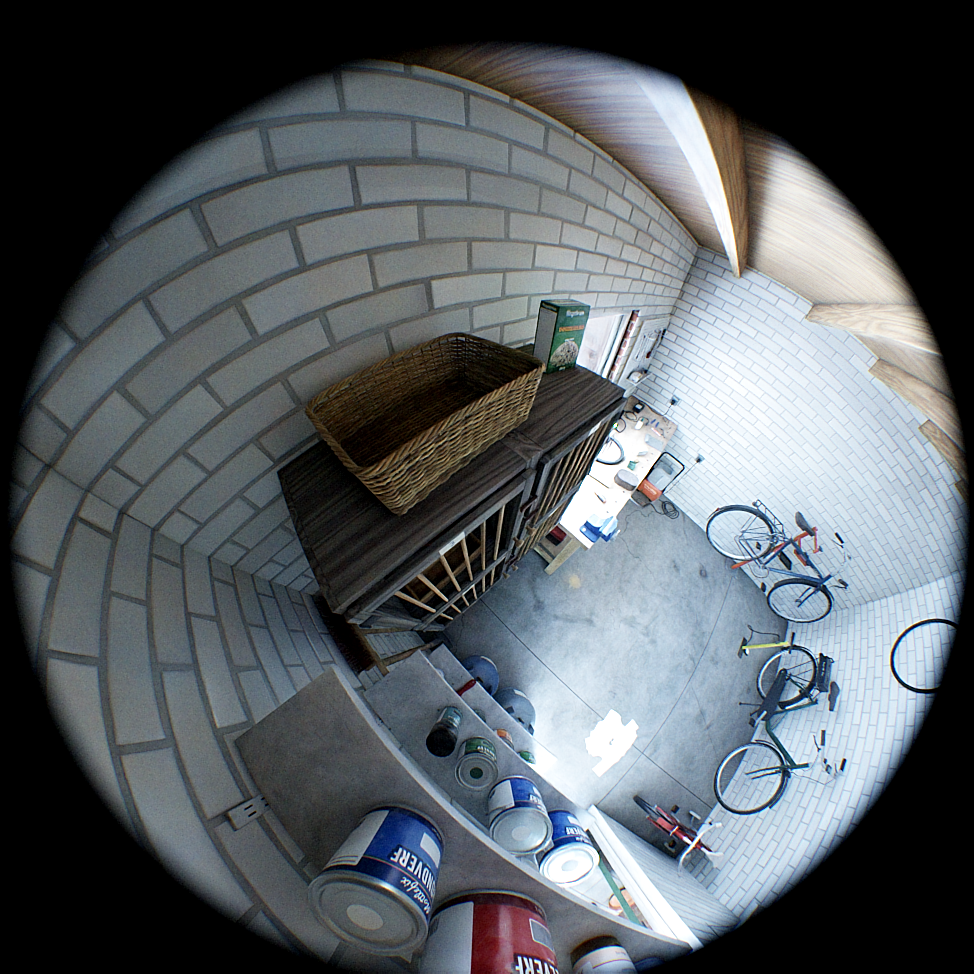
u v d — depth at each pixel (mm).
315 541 324
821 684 692
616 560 2143
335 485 377
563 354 526
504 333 579
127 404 114
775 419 1120
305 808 133
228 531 372
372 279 283
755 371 1068
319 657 533
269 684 312
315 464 403
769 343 862
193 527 297
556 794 412
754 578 1919
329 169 102
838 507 878
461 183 206
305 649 504
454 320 455
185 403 192
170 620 188
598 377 571
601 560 2145
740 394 1272
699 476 2025
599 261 540
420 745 490
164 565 223
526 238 366
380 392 392
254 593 453
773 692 1088
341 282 254
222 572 376
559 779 1211
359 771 173
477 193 234
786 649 1270
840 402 612
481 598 1978
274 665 360
